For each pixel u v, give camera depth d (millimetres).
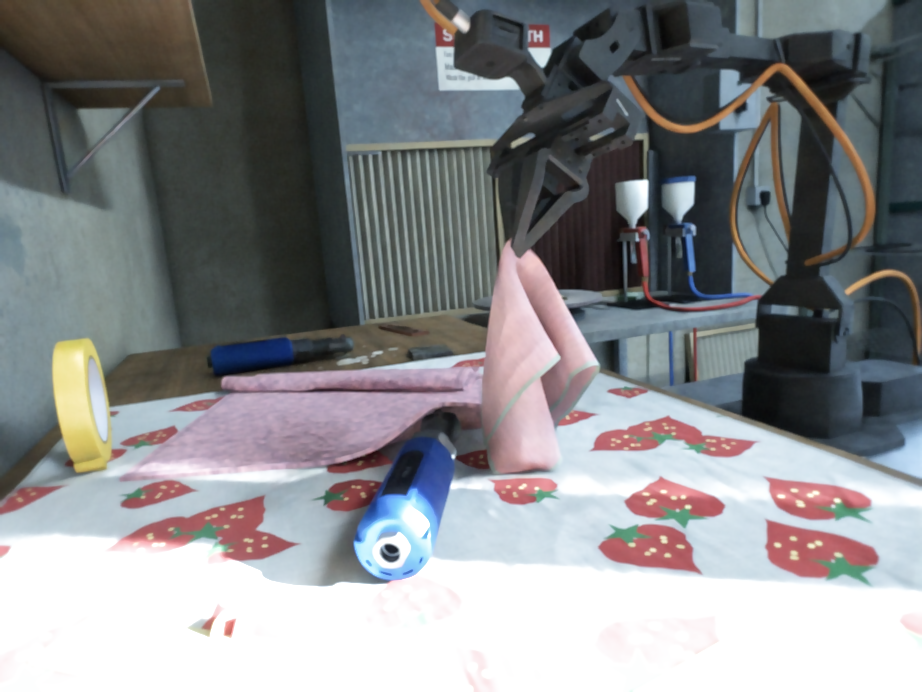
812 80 683
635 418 562
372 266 1929
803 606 283
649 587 307
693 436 506
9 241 656
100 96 963
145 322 1407
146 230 1618
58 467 557
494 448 461
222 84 1944
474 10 1914
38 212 765
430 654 272
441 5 437
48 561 384
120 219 1286
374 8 1822
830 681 236
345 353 961
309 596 323
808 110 708
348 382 725
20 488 513
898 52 2696
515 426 451
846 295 701
